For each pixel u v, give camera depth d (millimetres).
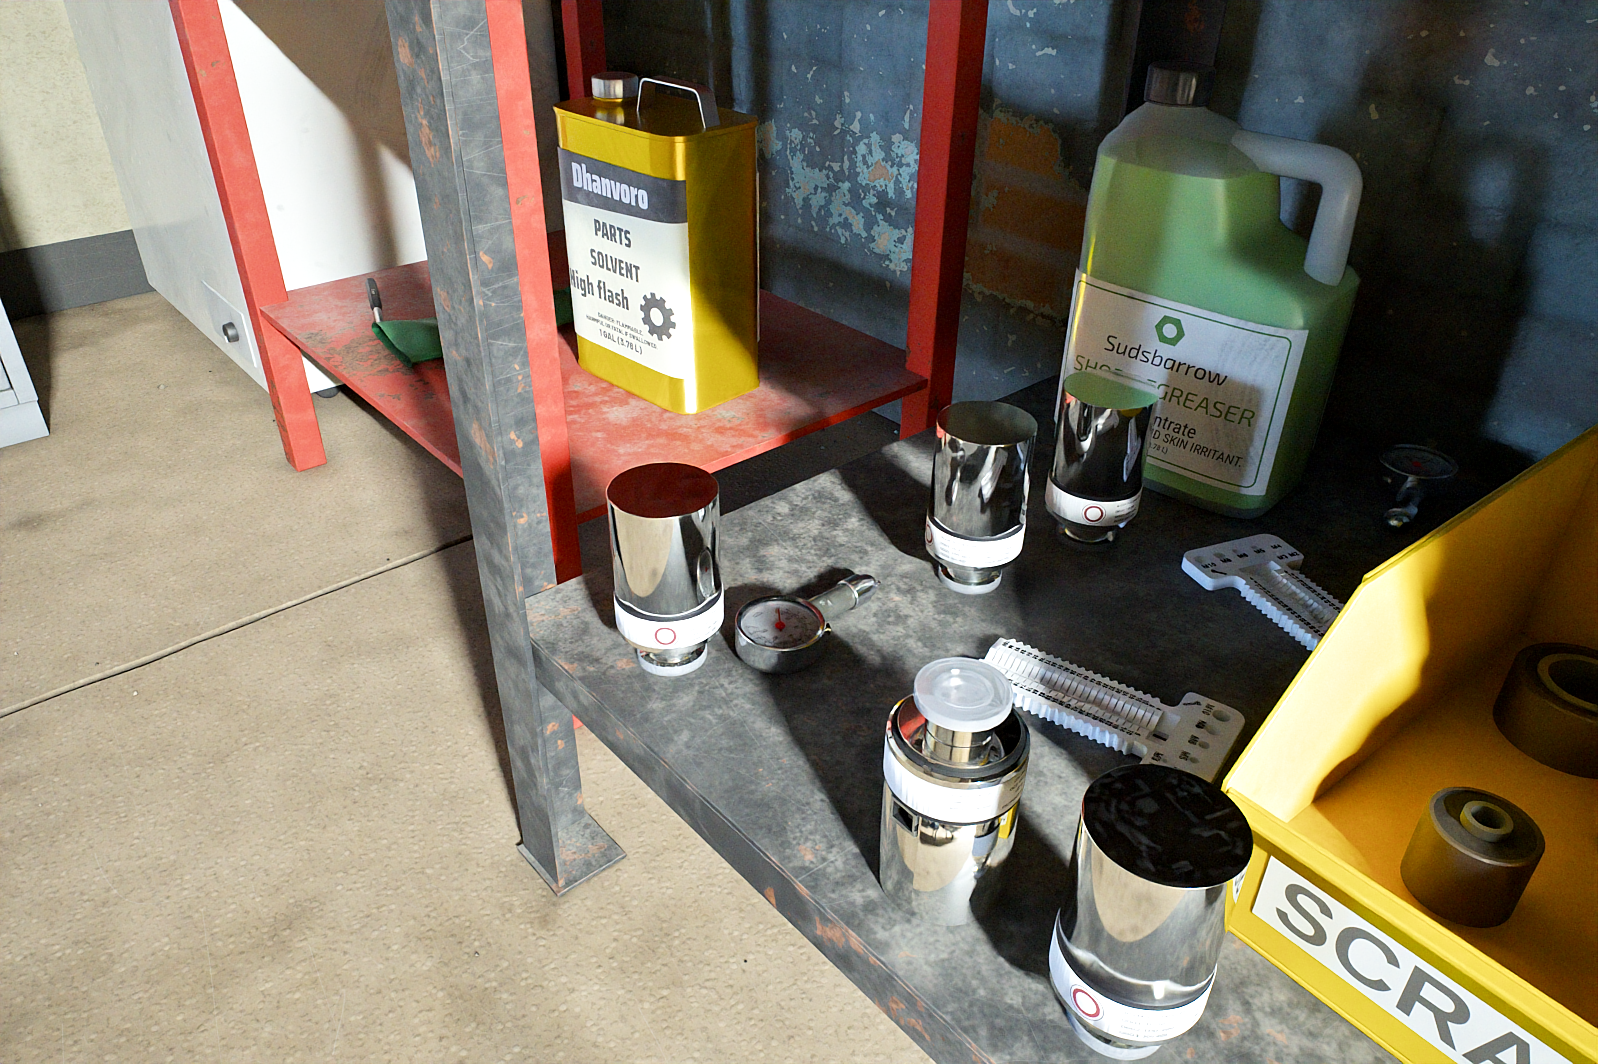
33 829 848
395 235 1380
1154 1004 428
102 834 844
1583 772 597
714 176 913
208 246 1361
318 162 1286
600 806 875
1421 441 942
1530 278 839
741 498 1272
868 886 537
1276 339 744
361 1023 716
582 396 1030
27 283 1675
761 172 1459
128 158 1518
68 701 969
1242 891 503
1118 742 614
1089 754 615
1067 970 447
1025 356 1233
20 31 1553
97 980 739
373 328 1139
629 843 844
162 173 1407
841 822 571
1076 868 429
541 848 803
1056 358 1201
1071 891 436
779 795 586
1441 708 645
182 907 789
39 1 1553
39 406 1444
